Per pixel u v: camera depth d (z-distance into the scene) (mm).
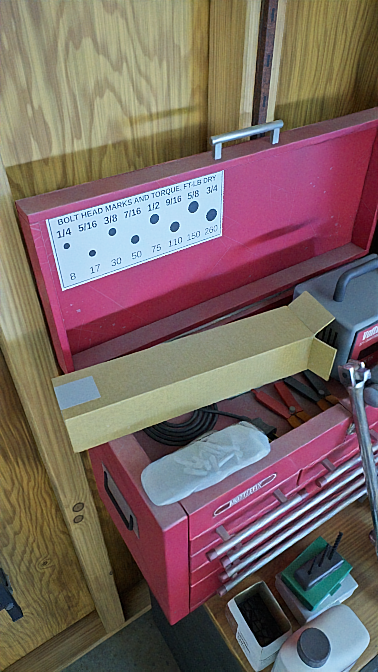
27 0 555
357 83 906
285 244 870
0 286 641
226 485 588
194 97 738
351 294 758
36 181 678
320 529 874
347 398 690
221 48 679
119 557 1493
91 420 596
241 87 674
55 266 635
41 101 623
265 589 740
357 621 633
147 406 624
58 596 1418
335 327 727
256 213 785
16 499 1056
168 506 568
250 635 680
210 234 755
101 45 624
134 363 644
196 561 657
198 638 977
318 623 621
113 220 644
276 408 734
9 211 590
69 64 616
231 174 711
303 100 858
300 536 771
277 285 868
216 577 743
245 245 813
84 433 605
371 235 933
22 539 1154
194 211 712
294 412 728
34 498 1089
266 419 733
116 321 749
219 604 782
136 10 624
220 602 784
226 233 773
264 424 693
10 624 1356
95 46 621
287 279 882
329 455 709
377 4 829
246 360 651
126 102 684
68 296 673
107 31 619
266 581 808
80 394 605
